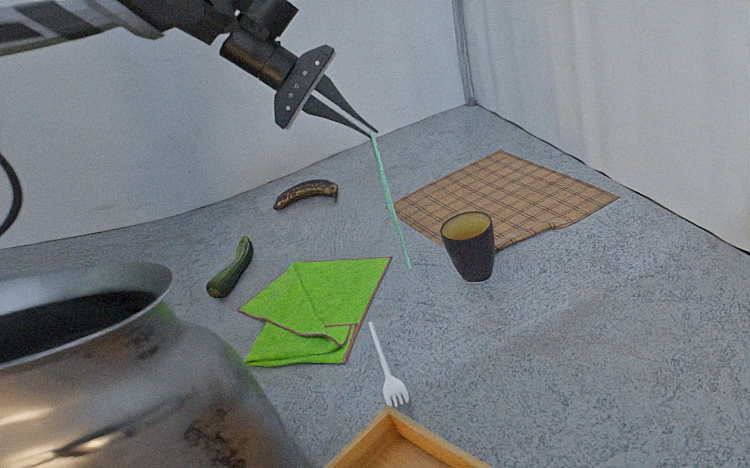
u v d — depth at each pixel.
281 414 0.687
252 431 0.511
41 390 0.400
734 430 0.718
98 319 0.479
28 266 0.971
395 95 1.451
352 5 1.258
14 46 0.534
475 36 1.462
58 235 1.048
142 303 0.482
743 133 0.920
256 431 0.517
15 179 0.574
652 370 0.801
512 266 0.989
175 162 1.106
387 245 1.037
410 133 1.462
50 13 0.537
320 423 0.682
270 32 0.647
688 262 1.000
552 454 0.681
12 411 0.400
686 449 0.694
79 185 1.035
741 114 0.906
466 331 0.854
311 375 0.754
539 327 0.867
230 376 0.494
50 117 0.985
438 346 0.825
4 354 0.454
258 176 1.242
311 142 1.321
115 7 0.550
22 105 0.967
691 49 0.924
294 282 0.912
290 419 0.681
